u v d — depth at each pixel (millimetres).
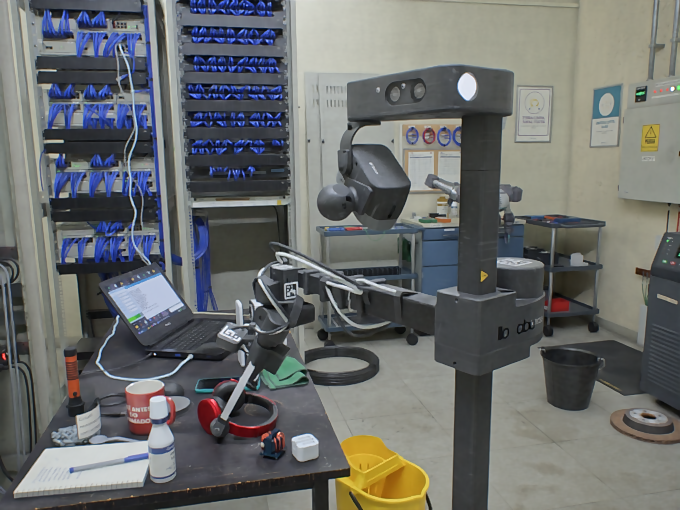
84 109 2429
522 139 4540
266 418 1236
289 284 1056
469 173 682
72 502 939
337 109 4141
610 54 4127
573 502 2159
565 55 4501
